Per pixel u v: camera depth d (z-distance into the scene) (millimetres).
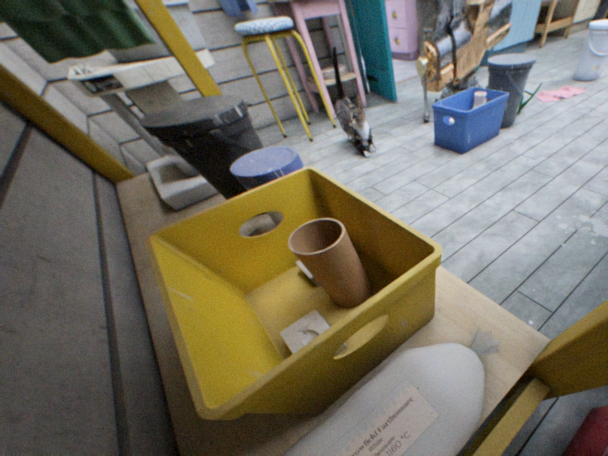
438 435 184
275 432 281
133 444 255
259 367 254
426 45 1112
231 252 348
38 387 224
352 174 1077
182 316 206
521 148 1102
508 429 280
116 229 558
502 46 1995
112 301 381
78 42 614
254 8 1147
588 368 219
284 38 1356
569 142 1101
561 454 411
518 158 1047
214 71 1257
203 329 219
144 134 908
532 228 773
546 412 457
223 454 271
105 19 619
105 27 624
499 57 1103
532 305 594
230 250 345
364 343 242
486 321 347
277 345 344
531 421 444
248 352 259
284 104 1540
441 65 1178
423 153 1148
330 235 319
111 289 399
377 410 197
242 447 274
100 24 618
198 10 1111
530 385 308
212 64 967
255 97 1427
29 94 559
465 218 823
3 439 183
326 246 334
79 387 252
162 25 620
